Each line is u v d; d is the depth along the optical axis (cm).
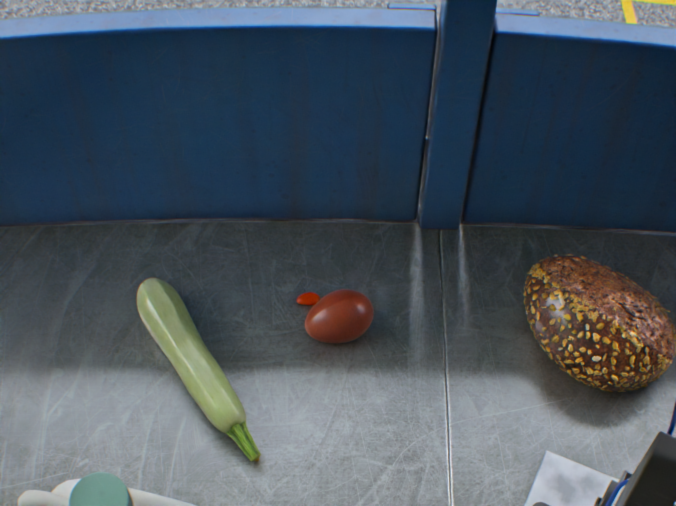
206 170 113.9
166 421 112.0
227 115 105.6
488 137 109.2
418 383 115.0
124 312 117.4
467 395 114.6
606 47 96.0
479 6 90.8
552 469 110.4
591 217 122.2
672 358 113.0
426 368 115.8
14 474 108.8
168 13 94.6
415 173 115.1
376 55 97.8
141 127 106.7
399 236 123.1
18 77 98.2
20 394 112.7
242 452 110.8
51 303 117.7
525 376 115.9
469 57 97.1
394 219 123.1
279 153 111.6
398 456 111.3
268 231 122.7
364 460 111.0
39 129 105.9
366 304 113.0
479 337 117.7
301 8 95.3
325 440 111.7
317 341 116.7
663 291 121.6
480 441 112.4
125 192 117.0
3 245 120.9
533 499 108.9
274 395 113.7
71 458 109.8
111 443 110.7
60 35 93.4
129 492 82.1
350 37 95.5
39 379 113.5
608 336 109.0
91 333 116.2
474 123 106.2
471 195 118.7
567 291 111.0
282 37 95.3
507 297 120.1
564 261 113.6
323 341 114.2
